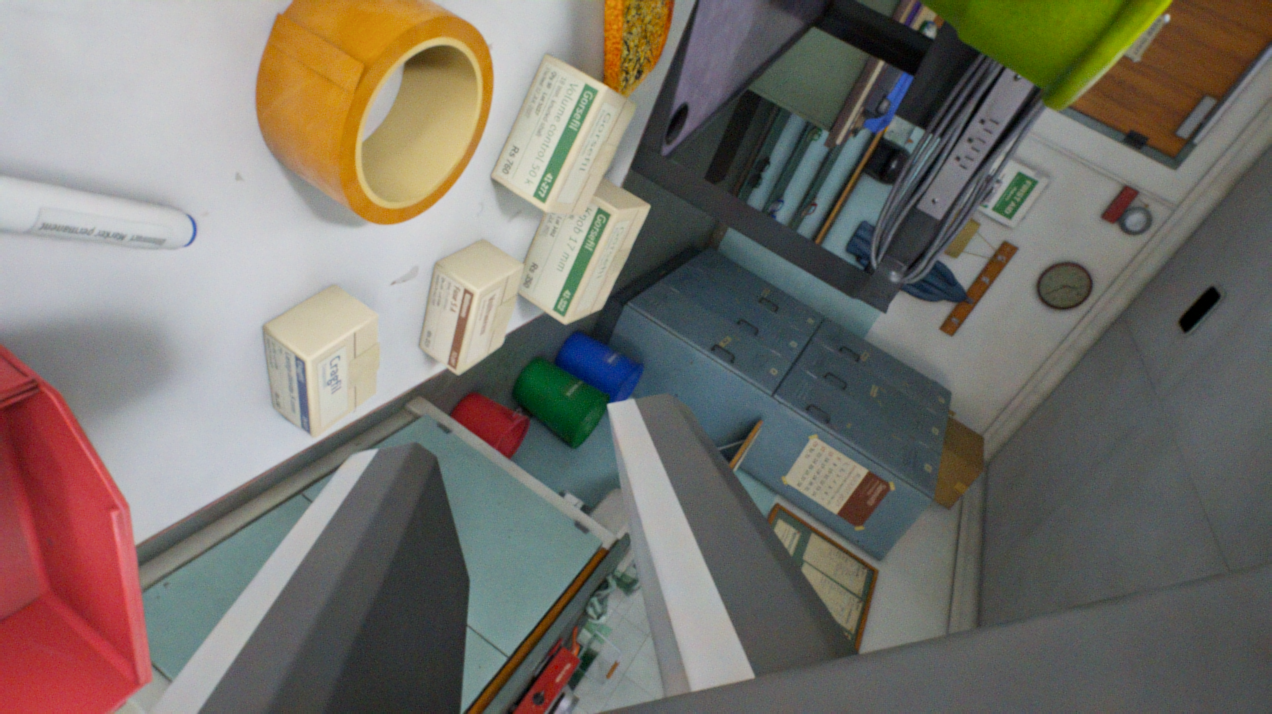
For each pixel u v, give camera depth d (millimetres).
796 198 4644
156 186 289
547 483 3080
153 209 280
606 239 599
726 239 4950
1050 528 3299
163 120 276
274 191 344
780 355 3786
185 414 374
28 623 339
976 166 776
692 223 4345
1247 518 2130
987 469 4644
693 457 61
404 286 488
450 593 74
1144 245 3914
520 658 1804
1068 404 4002
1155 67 3632
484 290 502
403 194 357
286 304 395
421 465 75
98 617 331
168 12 256
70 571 322
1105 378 3736
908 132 866
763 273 4919
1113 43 255
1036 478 3801
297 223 368
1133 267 3958
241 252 347
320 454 2073
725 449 3673
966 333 4477
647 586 63
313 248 389
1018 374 4428
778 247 1013
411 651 58
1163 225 3833
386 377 535
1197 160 3688
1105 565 2690
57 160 251
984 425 4626
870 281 966
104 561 294
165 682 1469
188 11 262
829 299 4781
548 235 615
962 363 4551
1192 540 2305
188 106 282
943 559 3722
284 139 310
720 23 985
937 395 4138
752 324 3956
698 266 4296
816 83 1911
